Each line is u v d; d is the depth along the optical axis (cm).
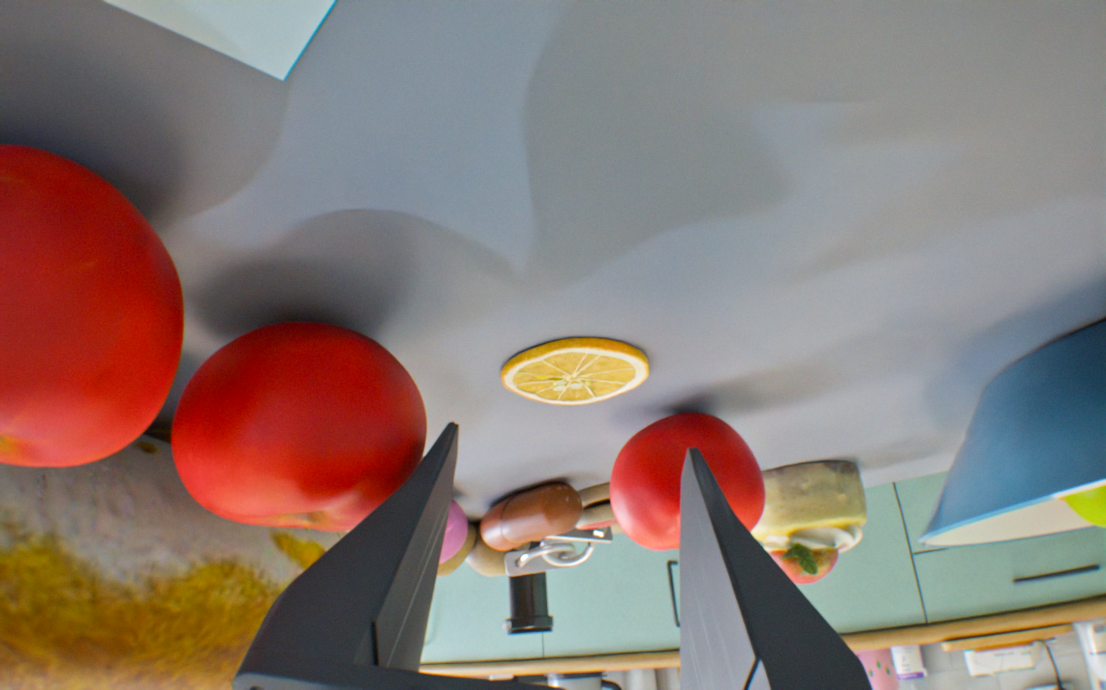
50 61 9.5
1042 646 139.6
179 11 8.5
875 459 40.2
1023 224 16.2
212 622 18.5
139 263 10.3
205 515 19.5
